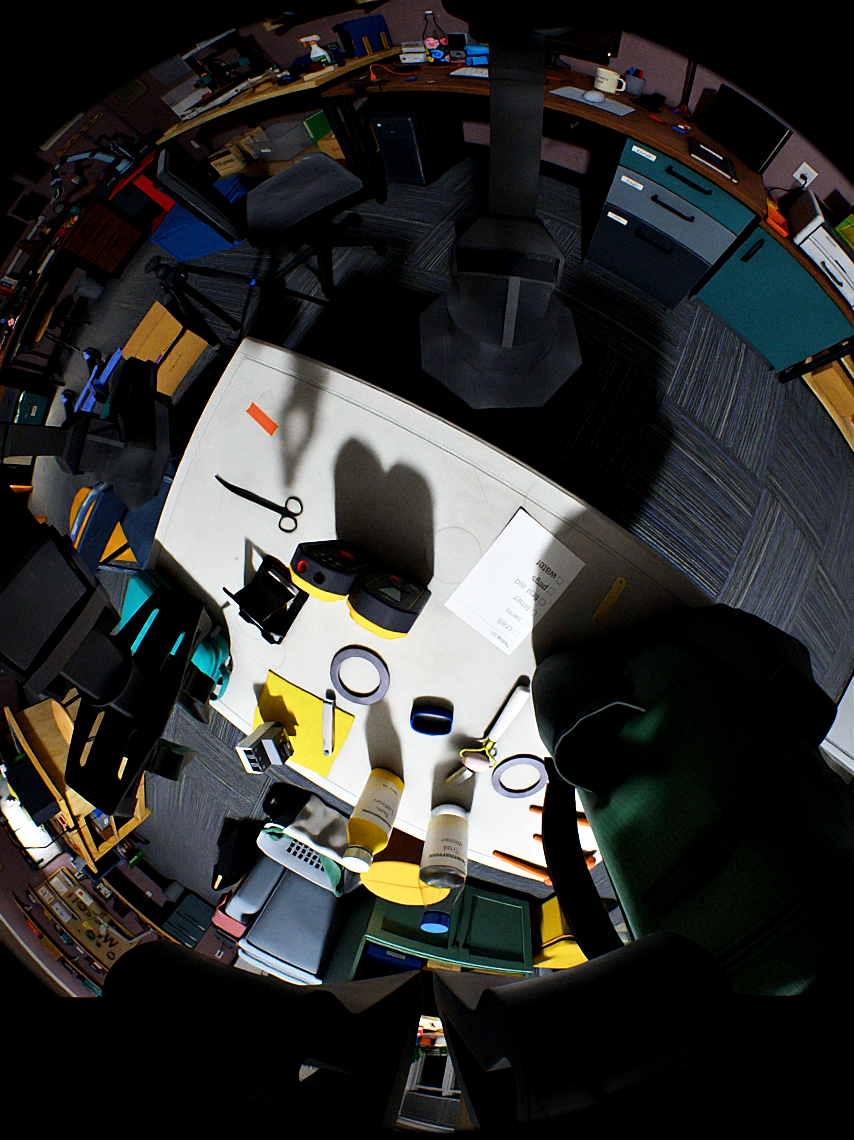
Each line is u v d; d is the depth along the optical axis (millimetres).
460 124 583
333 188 607
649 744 205
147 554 799
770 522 933
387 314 1077
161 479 449
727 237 380
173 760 150
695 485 985
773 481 910
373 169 768
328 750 433
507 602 396
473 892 1184
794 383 810
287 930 824
